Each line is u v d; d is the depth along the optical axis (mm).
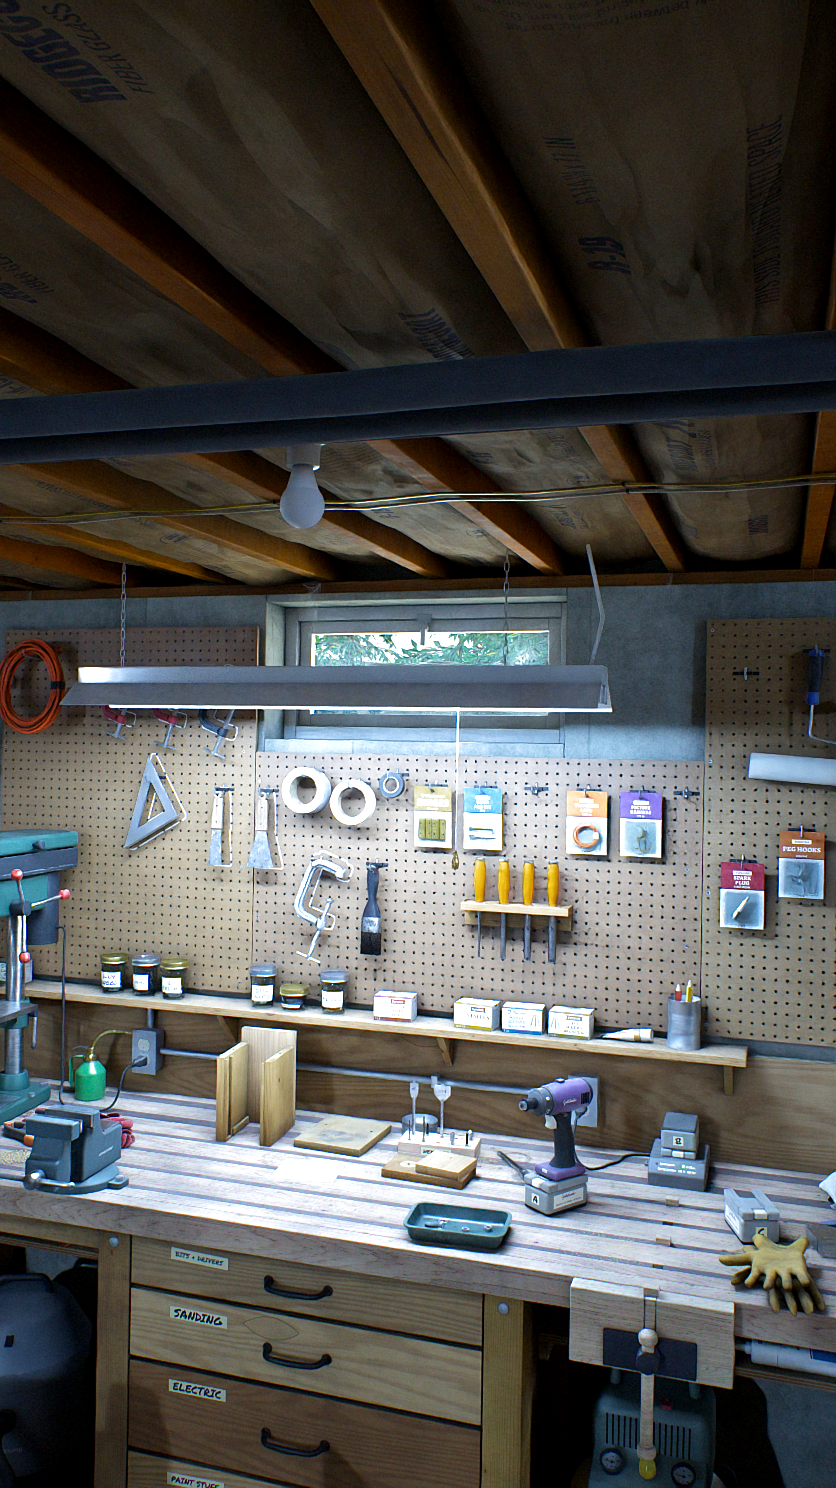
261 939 3003
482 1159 2639
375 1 654
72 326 1240
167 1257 2378
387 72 722
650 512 2074
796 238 1055
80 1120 2367
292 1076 2829
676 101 763
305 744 2997
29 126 839
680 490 1857
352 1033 2926
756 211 975
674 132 806
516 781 2801
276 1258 2248
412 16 715
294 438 1332
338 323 1148
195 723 3068
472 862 2832
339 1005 2874
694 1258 2149
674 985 2681
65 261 1078
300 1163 2593
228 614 3069
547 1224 2289
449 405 1179
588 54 711
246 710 3023
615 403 1211
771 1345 2268
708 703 2665
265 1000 2928
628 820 2692
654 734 2726
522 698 2301
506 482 2197
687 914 2674
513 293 1074
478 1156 2658
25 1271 3240
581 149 851
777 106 797
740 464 1718
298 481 1533
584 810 2722
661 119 792
